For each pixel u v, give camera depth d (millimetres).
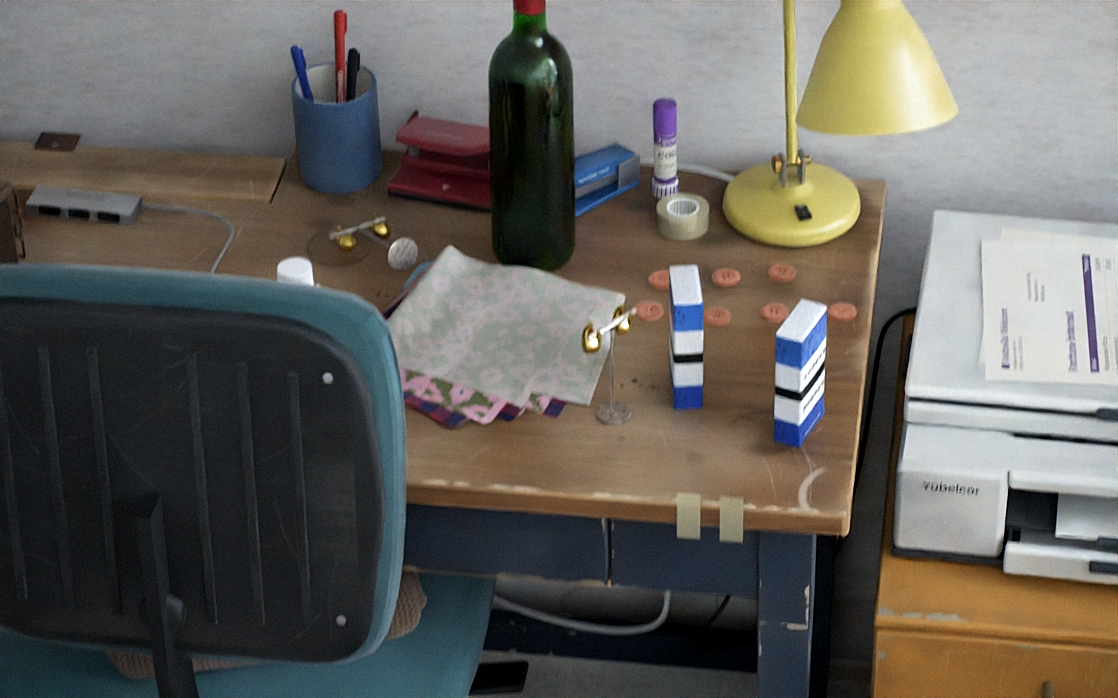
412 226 2734
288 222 2744
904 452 2499
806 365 2412
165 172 2817
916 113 2340
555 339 2558
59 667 2614
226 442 2326
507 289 2611
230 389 2302
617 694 3214
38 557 2410
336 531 2352
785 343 2398
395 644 2624
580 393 2517
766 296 2630
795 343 2393
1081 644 2479
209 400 2310
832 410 2493
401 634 2602
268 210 2761
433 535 2492
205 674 2603
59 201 2757
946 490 2495
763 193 2720
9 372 2325
